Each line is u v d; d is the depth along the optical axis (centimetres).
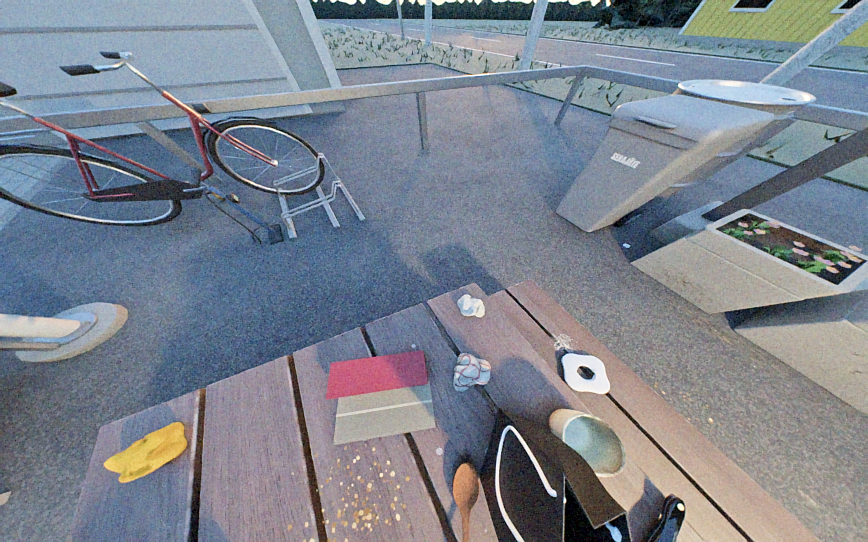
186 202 177.9
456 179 204.1
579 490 17.5
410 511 27.3
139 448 28.7
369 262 137.6
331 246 146.5
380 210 172.6
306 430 33.7
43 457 77.7
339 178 204.0
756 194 115.4
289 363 38.9
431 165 221.7
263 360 99.3
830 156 93.3
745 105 105.2
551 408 34.3
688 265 111.3
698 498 45.9
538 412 34.0
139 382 93.3
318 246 146.4
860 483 74.7
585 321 112.7
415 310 45.2
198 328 108.9
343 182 199.4
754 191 115.5
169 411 33.8
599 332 108.9
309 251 143.4
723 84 131.9
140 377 94.5
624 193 117.6
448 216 168.2
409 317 44.2
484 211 172.5
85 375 94.9
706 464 49.3
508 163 225.6
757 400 90.4
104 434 31.9
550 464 17.8
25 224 159.1
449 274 131.8
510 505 20.1
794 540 42.3
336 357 39.1
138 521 26.6
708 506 45.2
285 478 29.1
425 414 33.5
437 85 195.2
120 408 87.3
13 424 83.7
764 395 91.6
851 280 79.8
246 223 161.3
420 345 40.6
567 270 134.4
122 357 99.8
